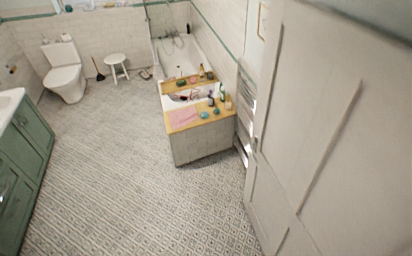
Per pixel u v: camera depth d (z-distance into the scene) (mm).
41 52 2975
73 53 2963
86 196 1984
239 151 2146
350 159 657
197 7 2937
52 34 2905
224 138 2277
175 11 3372
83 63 3274
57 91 2687
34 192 1885
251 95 1547
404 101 463
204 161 2279
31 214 1860
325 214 832
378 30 676
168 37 3480
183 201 1957
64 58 2956
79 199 1962
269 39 944
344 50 583
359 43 537
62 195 1989
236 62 1919
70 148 2391
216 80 2530
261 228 1600
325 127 715
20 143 1850
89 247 1679
